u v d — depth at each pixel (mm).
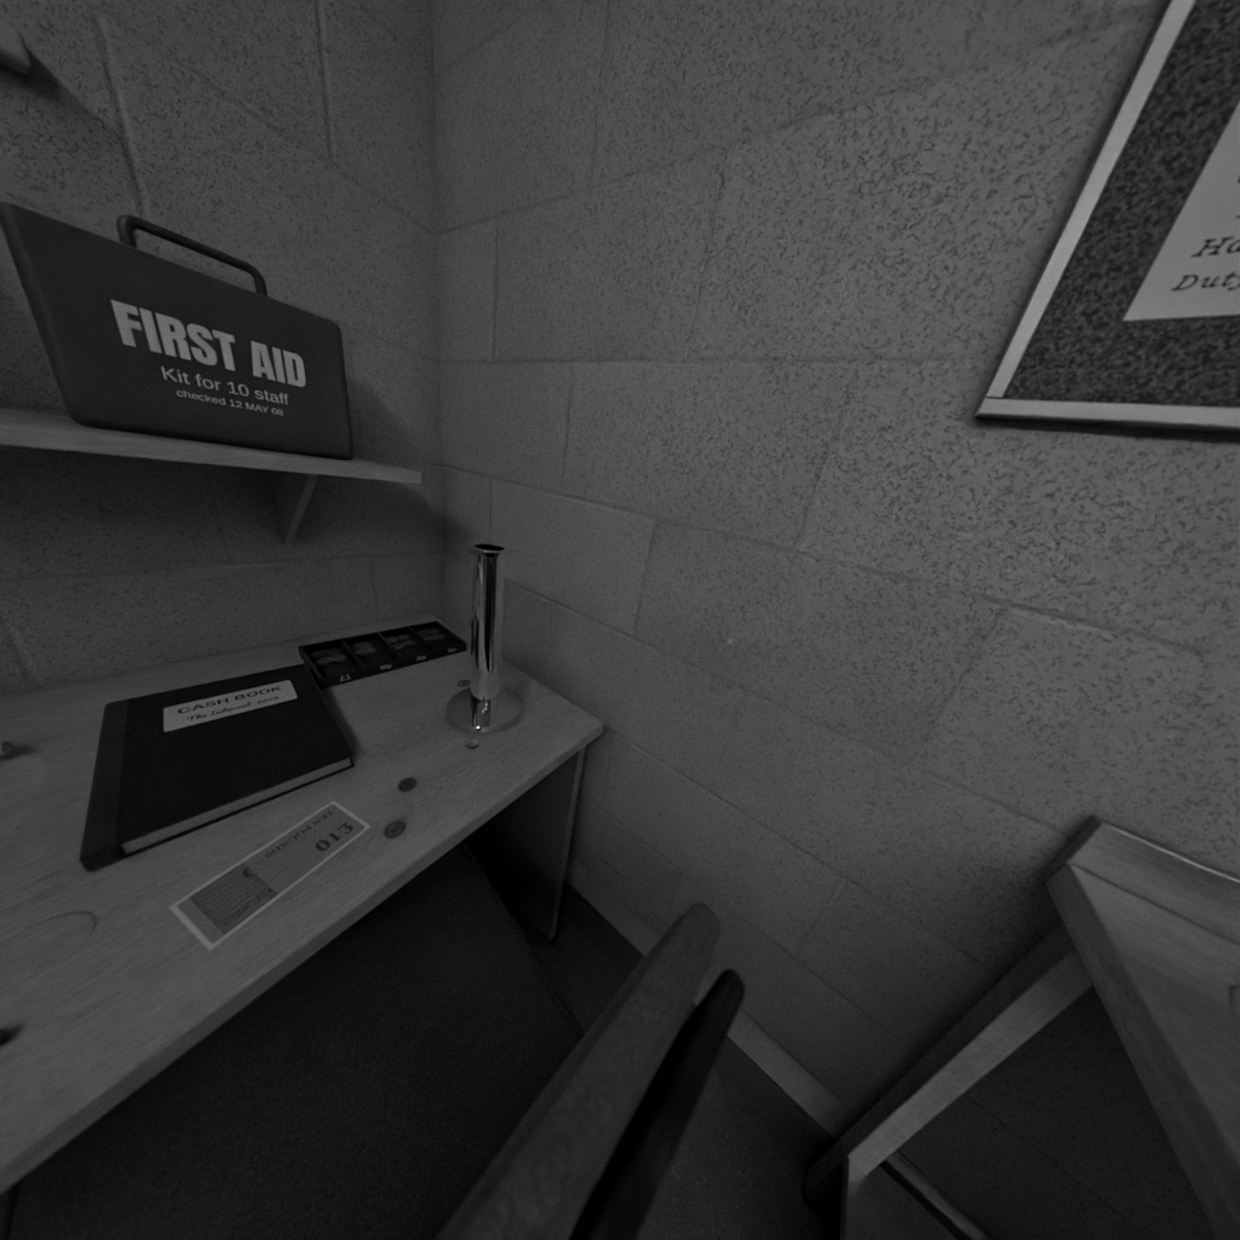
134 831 362
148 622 595
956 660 410
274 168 545
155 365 430
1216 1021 265
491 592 552
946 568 398
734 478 505
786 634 510
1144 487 313
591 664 745
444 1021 473
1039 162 308
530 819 861
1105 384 306
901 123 347
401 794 475
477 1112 408
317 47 540
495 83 585
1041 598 362
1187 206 268
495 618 573
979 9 309
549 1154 155
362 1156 373
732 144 426
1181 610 316
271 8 499
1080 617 350
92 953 295
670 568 593
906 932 505
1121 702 347
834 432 429
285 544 703
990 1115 493
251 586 683
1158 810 348
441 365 812
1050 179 307
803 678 510
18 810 380
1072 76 290
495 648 595
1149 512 314
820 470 445
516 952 554
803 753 533
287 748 483
